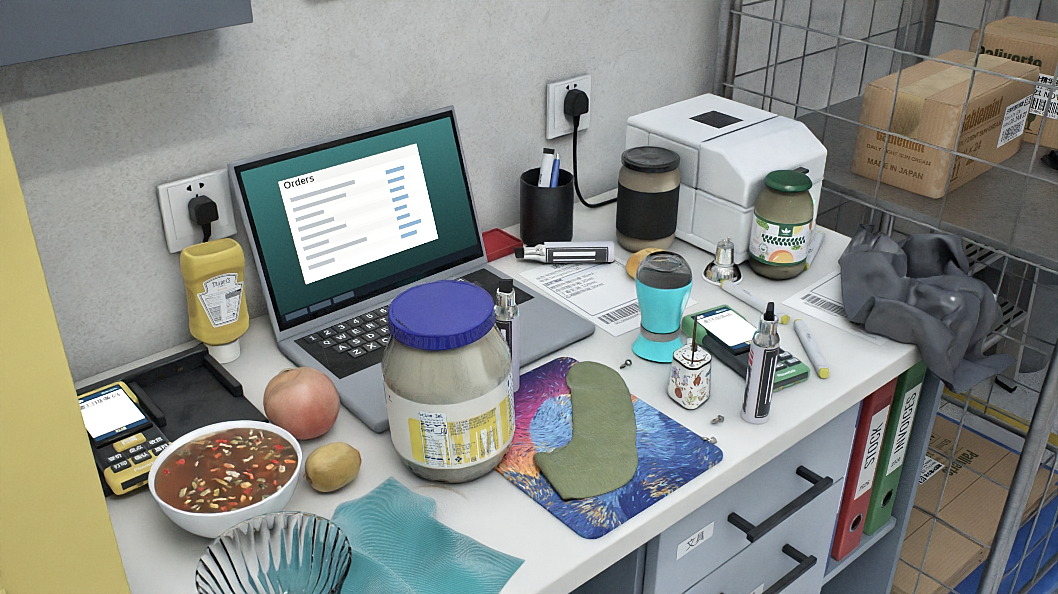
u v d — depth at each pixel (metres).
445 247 1.344
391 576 0.851
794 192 1.310
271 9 1.144
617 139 1.625
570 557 0.912
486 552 0.915
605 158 1.623
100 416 1.038
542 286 1.363
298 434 1.033
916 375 1.420
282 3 1.150
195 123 1.136
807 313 1.302
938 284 1.297
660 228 1.420
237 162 1.154
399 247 1.299
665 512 0.973
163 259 1.175
